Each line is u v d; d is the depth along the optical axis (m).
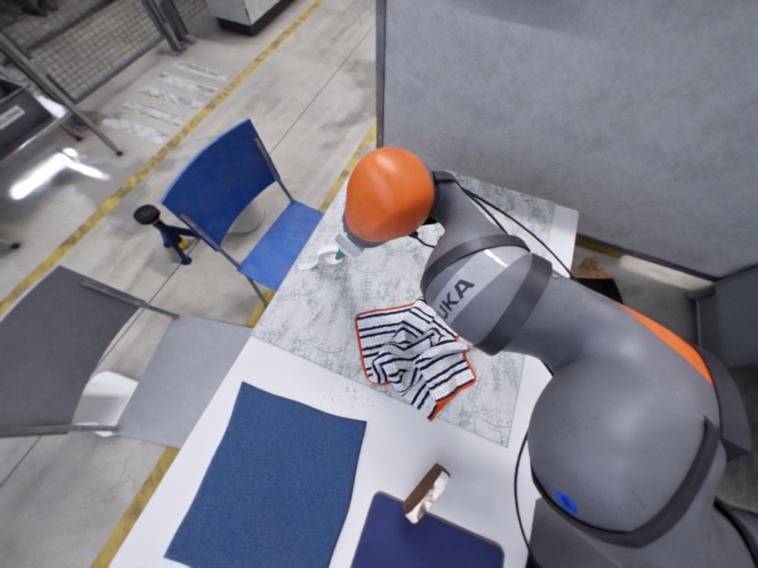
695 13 0.739
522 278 0.284
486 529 0.523
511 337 0.286
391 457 0.568
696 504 0.205
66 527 1.094
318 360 0.643
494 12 0.887
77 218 1.690
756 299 1.202
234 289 1.515
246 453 0.564
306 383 0.624
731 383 0.245
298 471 0.553
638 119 0.980
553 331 0.287
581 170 1.210
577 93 0.984
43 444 1.207
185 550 0.501
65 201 1.741
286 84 2.251
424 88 1.169
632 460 0.207
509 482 0.554
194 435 0.579
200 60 2.368
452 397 0.590
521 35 0.909
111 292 0.785
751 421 1.039
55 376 0.716
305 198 1.778
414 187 0.352
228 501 0.532
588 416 0.234
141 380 0.901
